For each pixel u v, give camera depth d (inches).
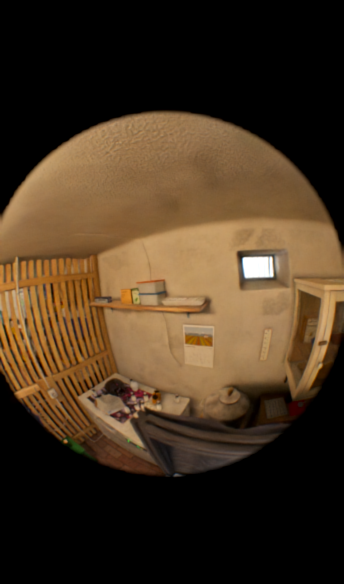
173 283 42.07
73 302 48.31
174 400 41.04
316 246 20.11
